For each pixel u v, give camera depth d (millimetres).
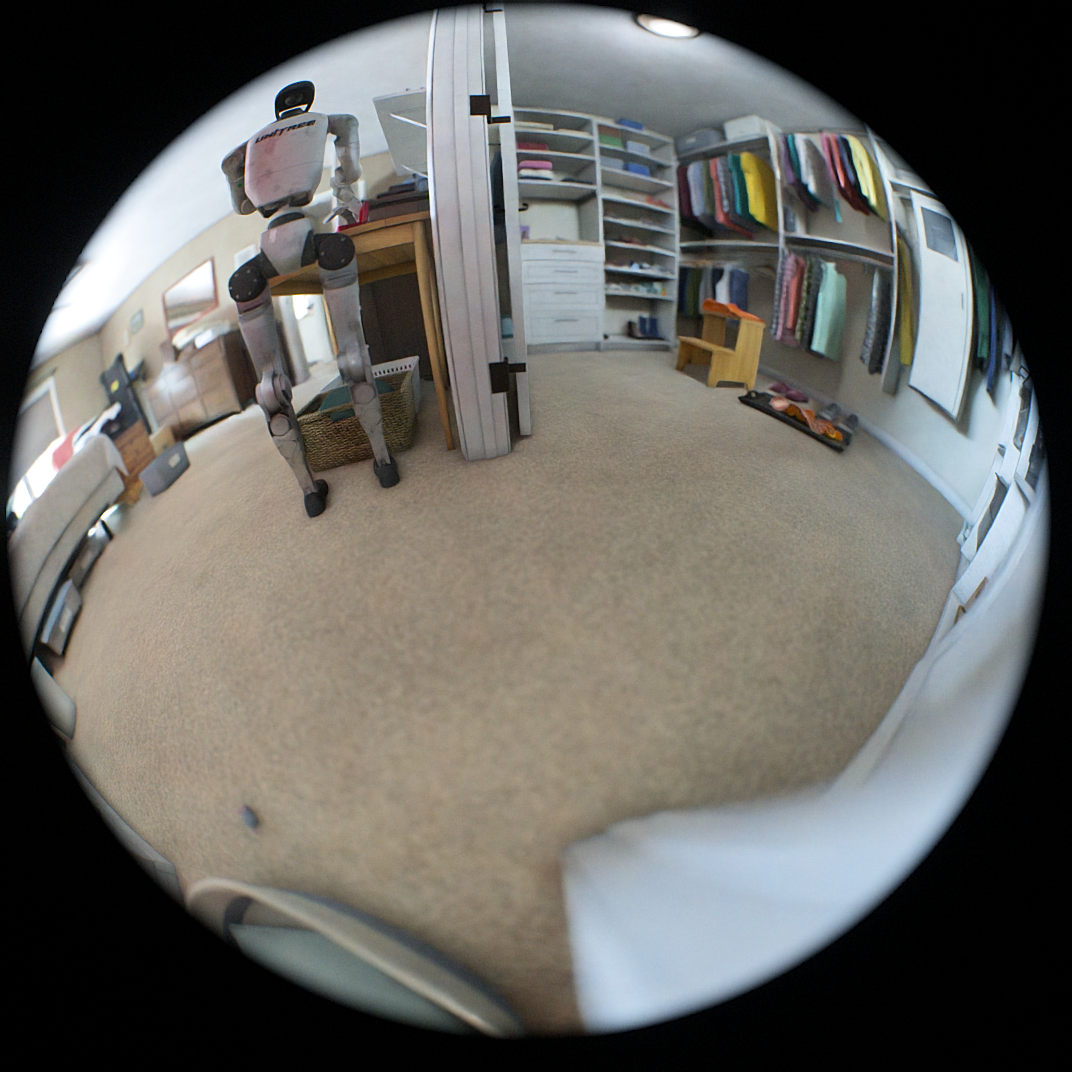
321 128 179
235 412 2430
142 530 799
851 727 253
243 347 2007
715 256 1973
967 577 201
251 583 573
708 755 306
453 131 325
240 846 140
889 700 248
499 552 634
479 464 913
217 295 1654
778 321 1382
